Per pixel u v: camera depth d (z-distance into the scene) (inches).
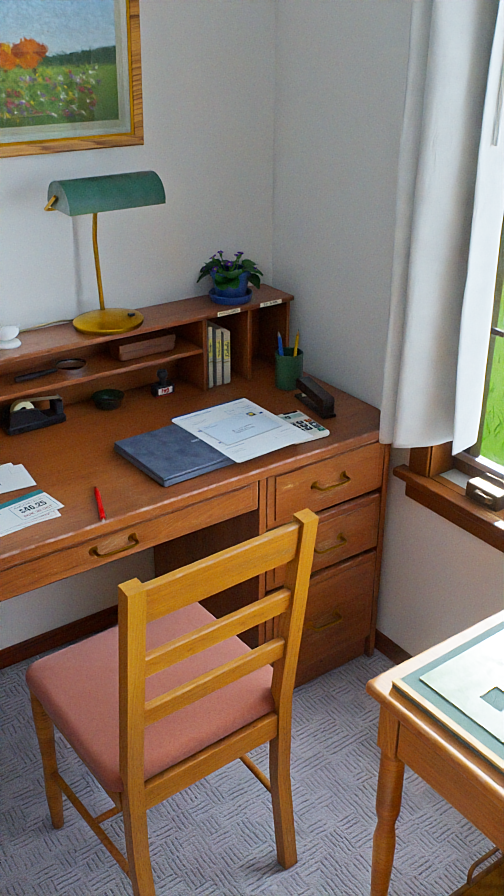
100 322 82.95
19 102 75.62
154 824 79.41
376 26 76.68
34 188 79.74
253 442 79.26
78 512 70.32
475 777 48.55
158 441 79.54
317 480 83.08
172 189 87.86
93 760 62.76
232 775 84.44
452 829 79.03
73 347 80.76
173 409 87.94
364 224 84.53
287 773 72.16
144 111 83.05
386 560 95.63
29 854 76.59
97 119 80.24
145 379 93.16
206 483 74.58
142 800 62.21
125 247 87.27
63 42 75.68
